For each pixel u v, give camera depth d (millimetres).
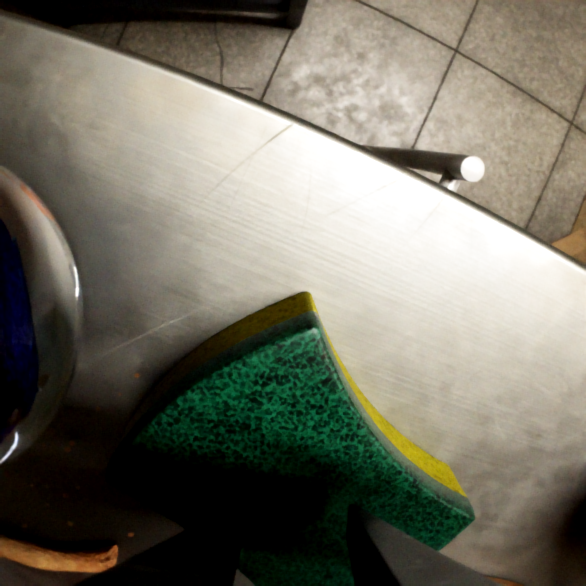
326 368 117
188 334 142
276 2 753
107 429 149
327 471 125
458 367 150
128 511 158
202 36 879
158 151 127
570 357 152
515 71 929
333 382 118
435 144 964
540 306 146
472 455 160
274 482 125
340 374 120
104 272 135
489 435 158
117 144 126
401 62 915
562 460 165
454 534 135
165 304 139
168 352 143
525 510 170
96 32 859
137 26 863
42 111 122
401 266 140
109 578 73
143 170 128
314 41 896
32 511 157
